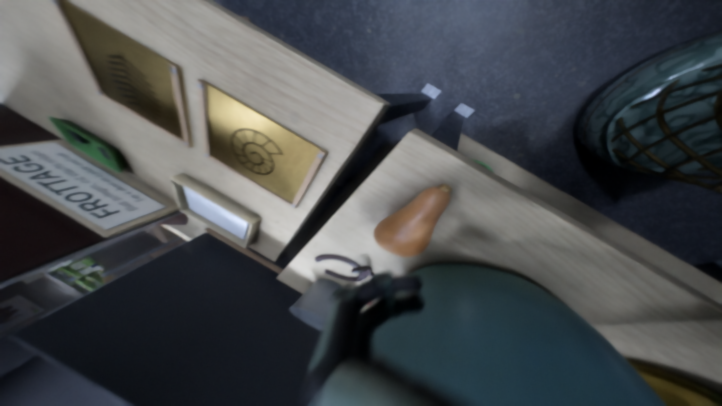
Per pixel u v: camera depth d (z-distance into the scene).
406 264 0.340
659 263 0.630
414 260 0.324
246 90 0.289
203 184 0.530
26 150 0.611
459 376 0.135
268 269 0.714
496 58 0.616
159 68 0.319
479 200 0.214
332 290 0.482
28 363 1.667
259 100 0.292
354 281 0.443
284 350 0.573
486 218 0.225
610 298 0.232
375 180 0.249
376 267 0.383
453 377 0.135
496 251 0.250
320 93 0.251
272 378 0.523
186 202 0.622
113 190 0.632
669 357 0.255
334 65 0.800
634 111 0.461
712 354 0.229
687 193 0.651
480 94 0.686
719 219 0.663
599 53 0.536
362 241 0.345
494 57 0.616
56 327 0.442
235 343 0.542
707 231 0.695
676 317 0.216
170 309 0.537
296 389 0.527
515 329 0.161
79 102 0.496
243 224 0.555
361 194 0.274
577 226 0.198
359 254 0.376
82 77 0.422
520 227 0.216
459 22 0.596
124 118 0.465
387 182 0.244
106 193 0.618
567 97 0.612
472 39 0.609
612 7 0.485
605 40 0.519
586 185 0.742
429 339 0.165
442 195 0.202
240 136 0.350
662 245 0.775
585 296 0.243
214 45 0.263
